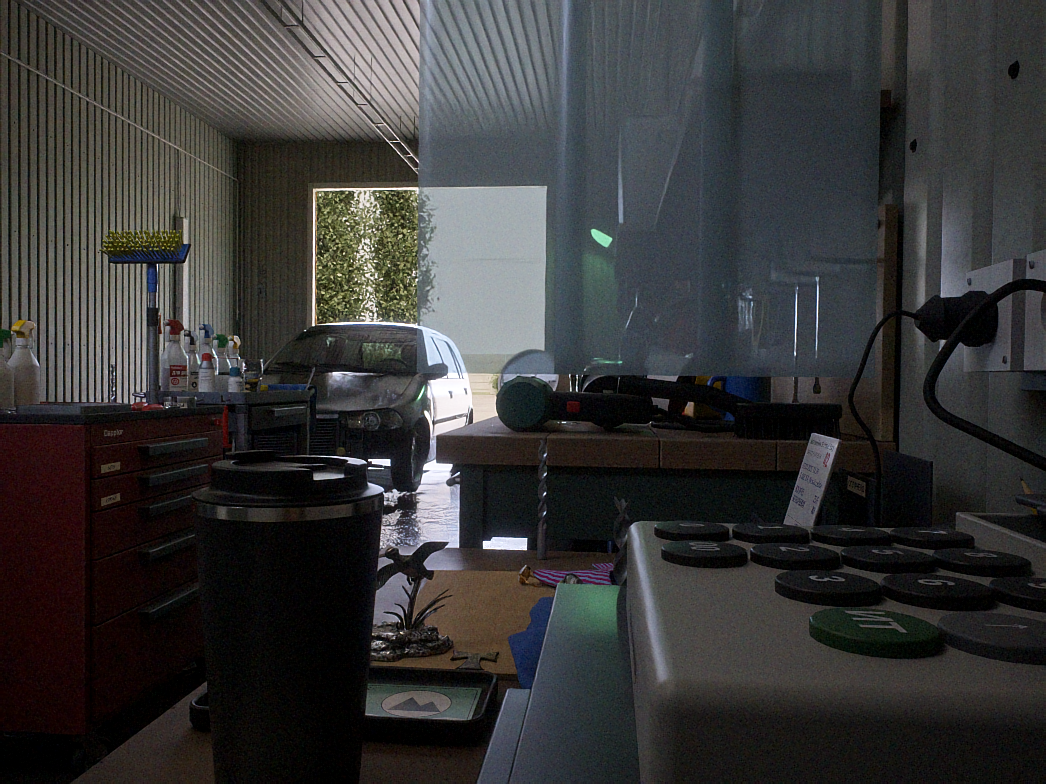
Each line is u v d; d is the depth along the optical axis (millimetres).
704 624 217
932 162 899
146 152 8895
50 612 1899
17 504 1901
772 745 171
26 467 1897
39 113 7223
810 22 1462
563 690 292
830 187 1306
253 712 369
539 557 931
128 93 8568
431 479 7916
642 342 4241
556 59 8076
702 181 1384
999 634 198
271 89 8952
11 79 6880
